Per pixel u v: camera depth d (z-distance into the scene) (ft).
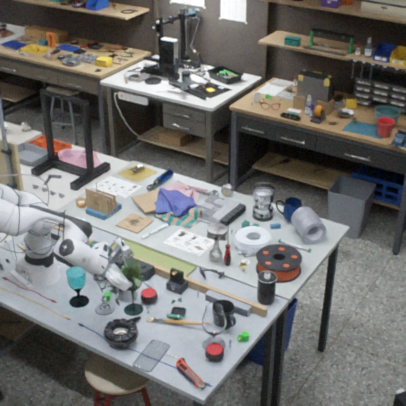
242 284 9.548
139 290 9.453
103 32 19.138
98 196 10.926
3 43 19.170
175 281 9.419
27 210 8.137
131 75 16.639
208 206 11.220
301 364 11.744
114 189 11.881
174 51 16.274
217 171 17.829
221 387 11.307
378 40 14.854
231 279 9.649
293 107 15.078
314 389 11.234
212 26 17.075
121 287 8.379
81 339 8.599
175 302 9.222
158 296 9.336
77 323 8.863
